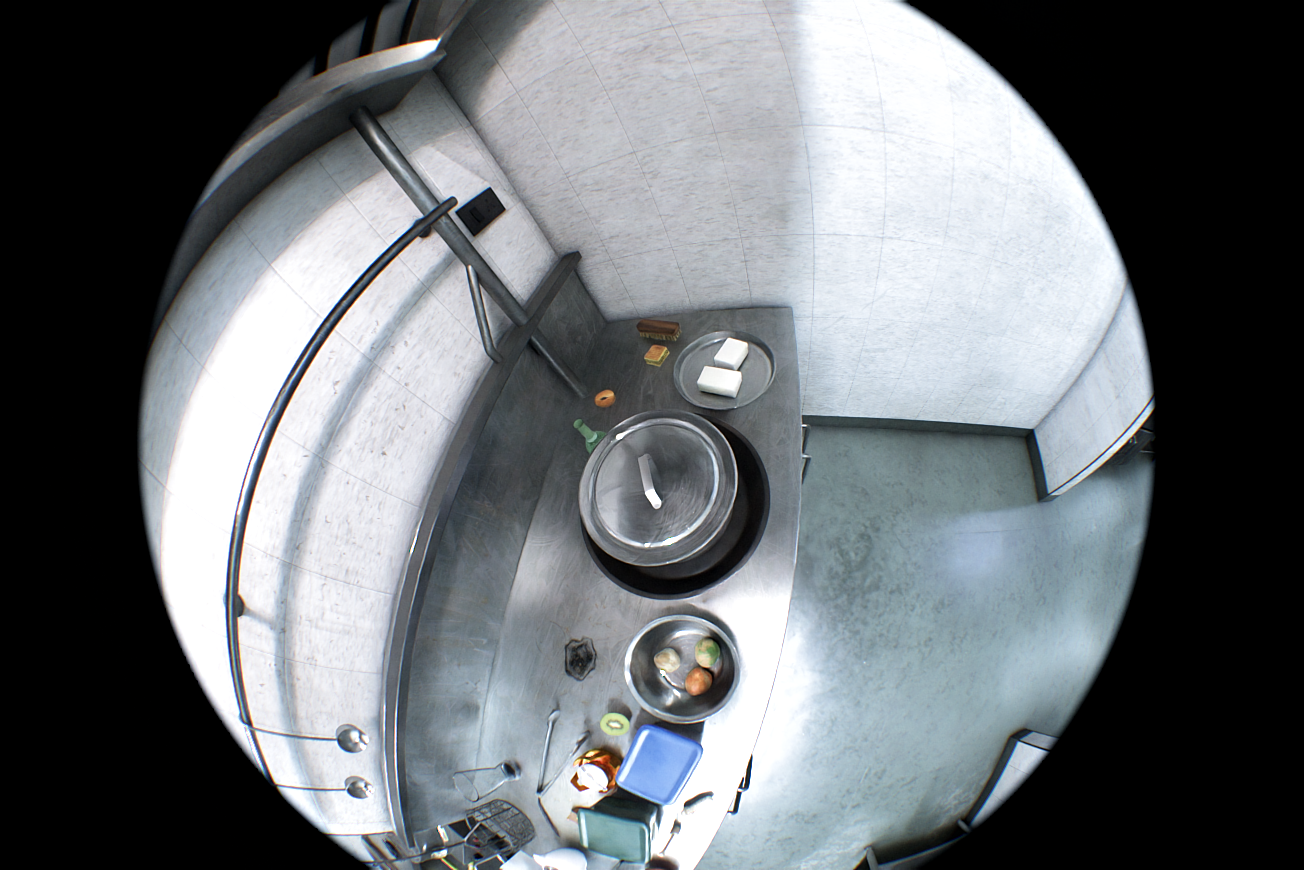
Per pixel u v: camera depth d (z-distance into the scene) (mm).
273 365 218
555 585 663
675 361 867
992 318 507
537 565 705
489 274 544
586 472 594
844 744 642
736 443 631
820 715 766
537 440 795
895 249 533
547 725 453
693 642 507
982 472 902
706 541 452
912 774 368
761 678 429
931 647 699
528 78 322
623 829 244
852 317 791
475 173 502
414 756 295
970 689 472
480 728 503
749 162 486
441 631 485
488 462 644
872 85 187
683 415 579
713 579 512
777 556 535
